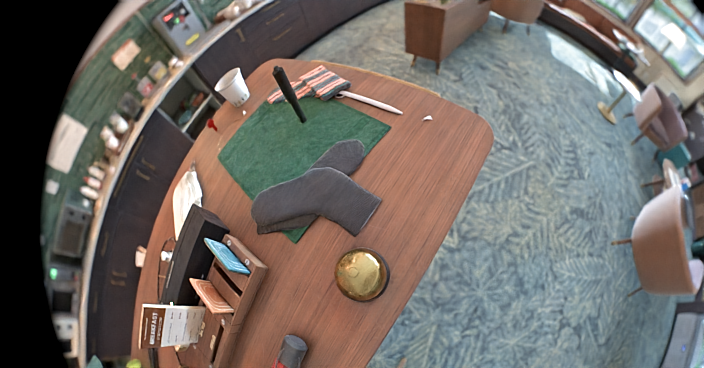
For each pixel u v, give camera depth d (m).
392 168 0.438
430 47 1.337
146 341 0.156
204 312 0.328
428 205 0.420
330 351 0.361
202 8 0.627
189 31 0.600
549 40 1.960
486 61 1.704
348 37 1.832
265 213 0.399
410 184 0.430
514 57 1.752
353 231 0.402
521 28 1.988
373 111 0.472
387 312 0.379
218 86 0.414
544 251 1.295
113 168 0.496
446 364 1.154
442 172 0.435
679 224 0.564
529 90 1.621
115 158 0.547
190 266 0.314
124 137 0.529
